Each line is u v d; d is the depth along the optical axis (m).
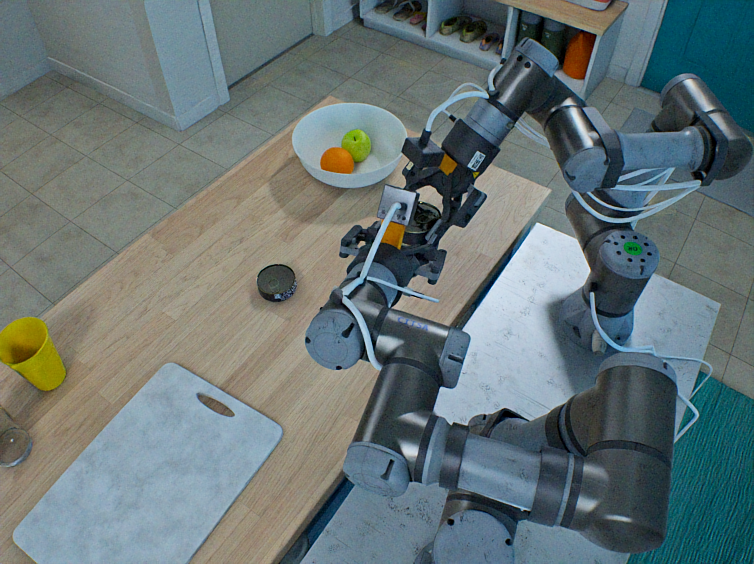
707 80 2.989
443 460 0.493
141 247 1.197
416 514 0.838
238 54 3.127
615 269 0.887
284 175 1.347
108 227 2.497
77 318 1.082
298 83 3.217
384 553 0.803
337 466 0.910
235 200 1.291
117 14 2.566
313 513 0.886
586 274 1.131
